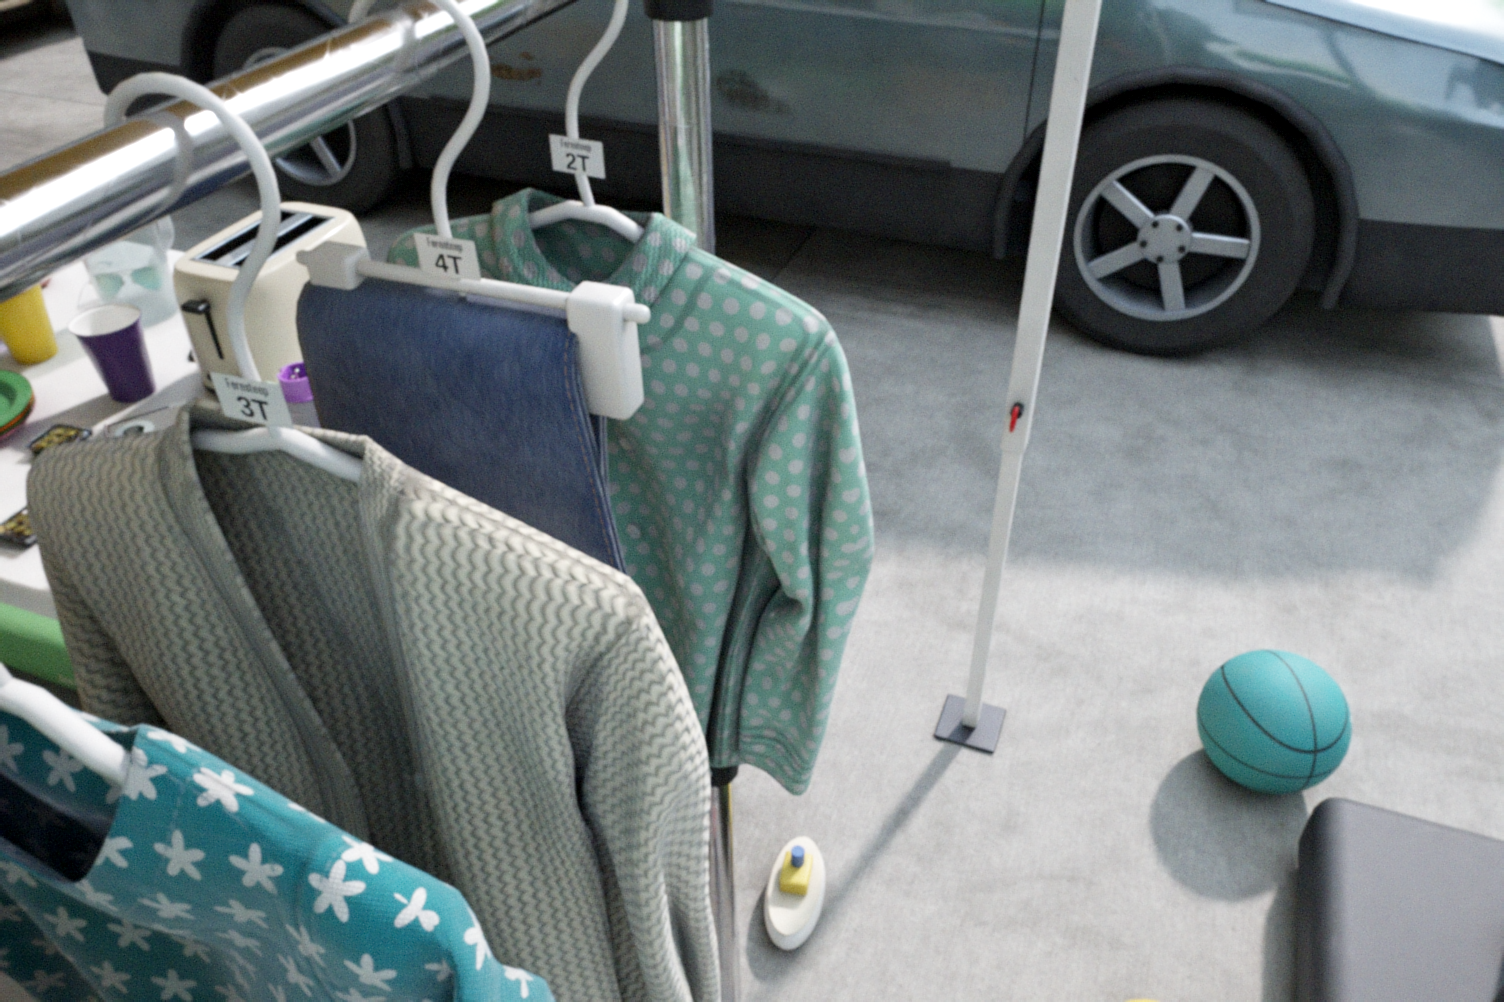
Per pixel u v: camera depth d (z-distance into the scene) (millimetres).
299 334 458
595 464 443
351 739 480
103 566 406
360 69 342
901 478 2672
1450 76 2472
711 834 943
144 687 445
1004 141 2868
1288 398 2923
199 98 287
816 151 3064
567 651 346
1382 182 2612
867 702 2120
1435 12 2488
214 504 414
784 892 1745
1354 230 2671
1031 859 1847
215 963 346
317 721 430
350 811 464
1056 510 2569
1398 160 2574
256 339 1513
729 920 1021
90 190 266
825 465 553
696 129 583
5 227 249
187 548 391
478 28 390
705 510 598
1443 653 2201
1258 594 2340
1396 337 3162
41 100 4916
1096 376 3019
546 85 3257
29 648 2112
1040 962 1706
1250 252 2812
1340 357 3081
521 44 3209
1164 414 2872
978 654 1949
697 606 616
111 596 415
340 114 338
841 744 2041
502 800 411
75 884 291
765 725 679
